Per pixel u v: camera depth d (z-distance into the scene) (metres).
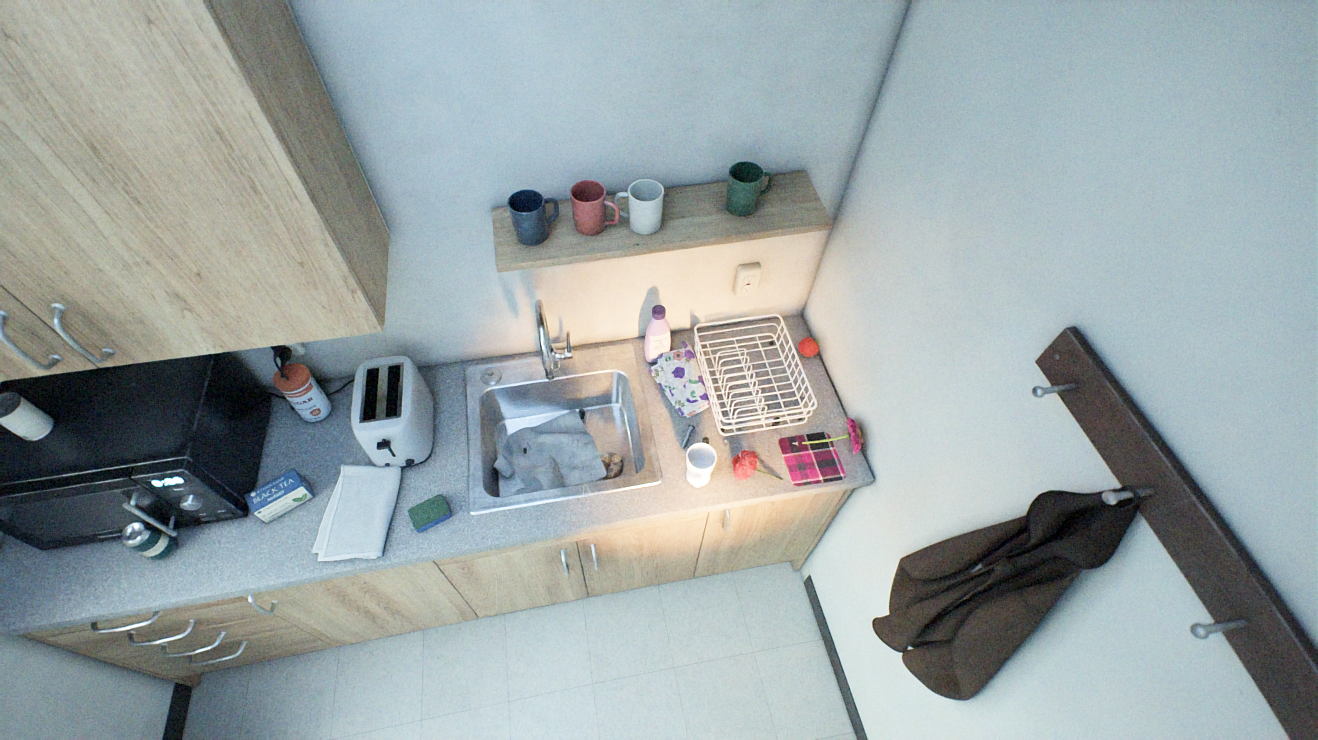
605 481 1.709
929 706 1.635
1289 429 0.718
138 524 1.521
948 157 1.230
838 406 1.853
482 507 1.666
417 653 2.320
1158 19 0.797
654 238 1.437
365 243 1.297
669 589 2.448
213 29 0.821
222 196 1.012
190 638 1.865
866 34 1.322
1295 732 0.734
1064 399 1.006
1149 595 0.933
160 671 2.056
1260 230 0.717
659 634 2.354
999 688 1.327
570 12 1.180
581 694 2.240
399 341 1.826
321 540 1.602
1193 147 0.777
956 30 1.162
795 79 1.374
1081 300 0.971
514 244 1.425
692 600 2.425
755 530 2.012
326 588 1.749
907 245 1.408
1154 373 0.871
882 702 1.919
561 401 2.002
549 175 1.455
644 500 1.680
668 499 1.681
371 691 2.250
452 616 2.165
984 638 1.195
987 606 1.139
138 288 1.130
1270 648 0.753
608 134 1.397
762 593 2.441
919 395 1.447
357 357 1.851
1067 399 1.000
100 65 0.832
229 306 1.198
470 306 1.759
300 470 1.733
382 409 1.619
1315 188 0.658
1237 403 0.770
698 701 2.228
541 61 1.243
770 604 2.418
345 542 1.595
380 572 1.728
